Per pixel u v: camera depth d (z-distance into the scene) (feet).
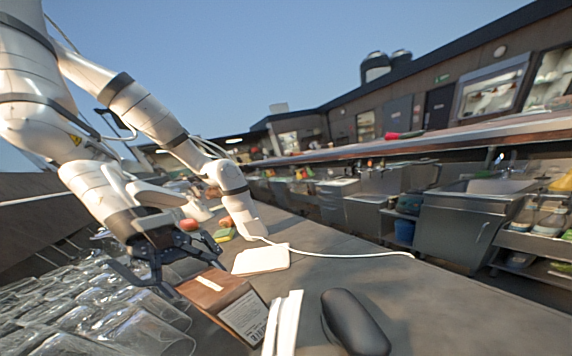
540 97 20.422
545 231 2.906
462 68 14.768
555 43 11.258
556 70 18.231
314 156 7.599
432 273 1.253
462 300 1.030
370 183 6.113
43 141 0.788
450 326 0.916
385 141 6.173
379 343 0.804
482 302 0.996
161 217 0.713
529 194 3.032
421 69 16.266
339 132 28.056
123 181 0.898
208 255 1.019
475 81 14.459
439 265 5.102
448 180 5.180
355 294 1.219
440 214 4.038
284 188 10.351
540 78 17.770
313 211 9.745
